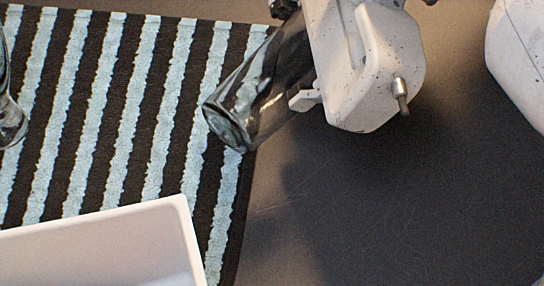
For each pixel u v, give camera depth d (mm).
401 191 1114
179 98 1163
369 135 1140
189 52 1185
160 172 1130
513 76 759
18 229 993
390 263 1084
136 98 1166
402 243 1092
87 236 1008
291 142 1141
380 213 1106
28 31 1205
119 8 1216
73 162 1139
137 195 1121
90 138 1149
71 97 1170
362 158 1130
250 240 1101
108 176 1131
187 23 1199
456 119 1143
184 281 1078
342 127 1034
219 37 1190
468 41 1178
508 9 753
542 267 1075
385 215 1104
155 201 997
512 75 760
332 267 1086
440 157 1127
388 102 1020
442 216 1101
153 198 1119
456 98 1152
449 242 1090
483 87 1156
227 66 1176
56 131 1155
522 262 1078
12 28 1207
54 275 1040
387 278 1078
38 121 1160
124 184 1127
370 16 1011
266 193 1120
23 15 1213
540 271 1074
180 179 1126
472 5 1196
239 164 1130
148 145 1143
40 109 1166
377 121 1036
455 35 1182
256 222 1108
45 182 1132
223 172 1127
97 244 1019
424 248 1089
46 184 1131
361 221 1103
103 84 1174
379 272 1081
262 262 1091
